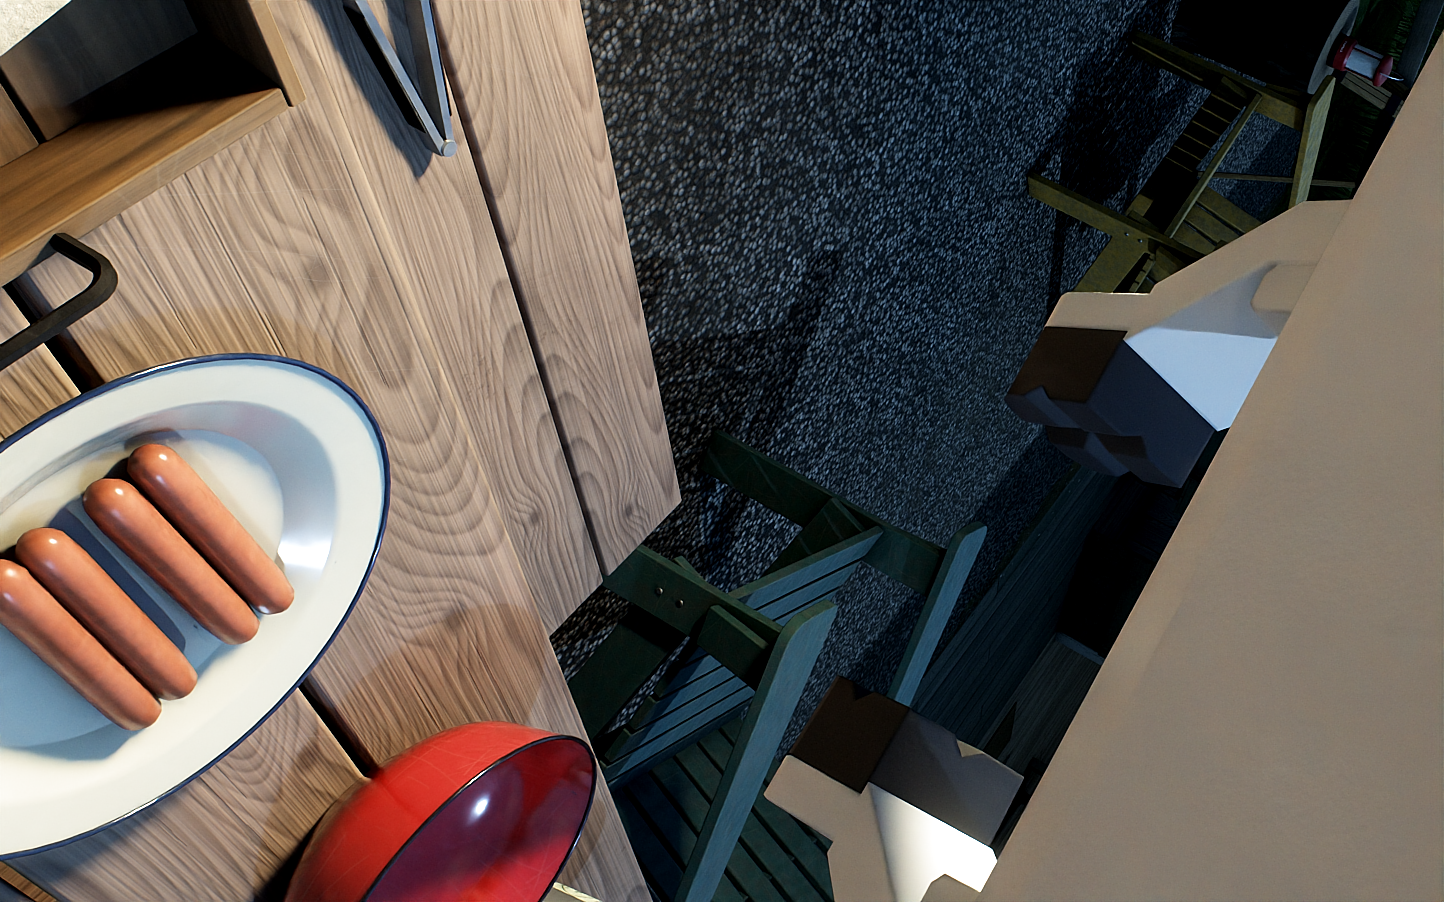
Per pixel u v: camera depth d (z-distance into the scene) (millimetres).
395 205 1108
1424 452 100
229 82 536
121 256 562
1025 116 3430
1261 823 91
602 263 1392
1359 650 94
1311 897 86
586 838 1245
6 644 598
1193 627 104
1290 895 87
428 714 921
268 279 633
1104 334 151
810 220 2694
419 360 749
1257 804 92
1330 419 108
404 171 1099
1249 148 5843
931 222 3223
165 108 523
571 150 1267
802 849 2705
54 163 500
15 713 620
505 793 1003
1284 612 100
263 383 635
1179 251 3544
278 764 807
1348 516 101
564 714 1093
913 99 2841
